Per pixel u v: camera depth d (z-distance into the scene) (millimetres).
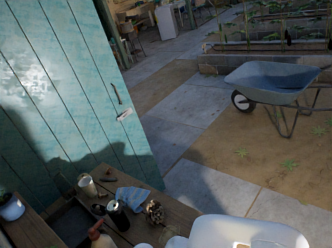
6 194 1135
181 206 1208
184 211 1180
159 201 1269
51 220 1315
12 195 1123
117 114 1831
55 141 1588
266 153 2451
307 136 2500
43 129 1521
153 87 4541
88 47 1558
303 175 2126
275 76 2805
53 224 1318
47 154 1578
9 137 1416
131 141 1970
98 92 1682
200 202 2167
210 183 2315
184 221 1135
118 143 1898
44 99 1479
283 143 2505
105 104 1740
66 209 1362
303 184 2053
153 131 3308
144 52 6675
